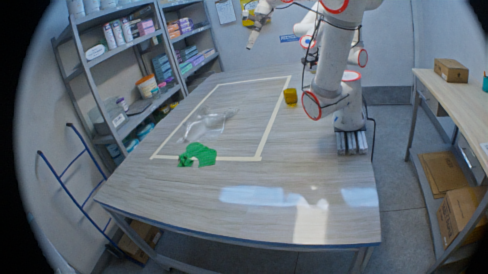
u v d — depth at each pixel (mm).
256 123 1165
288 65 1909
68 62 1190
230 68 2889
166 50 1810
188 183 877
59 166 1135
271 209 686
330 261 1208
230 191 794
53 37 958
